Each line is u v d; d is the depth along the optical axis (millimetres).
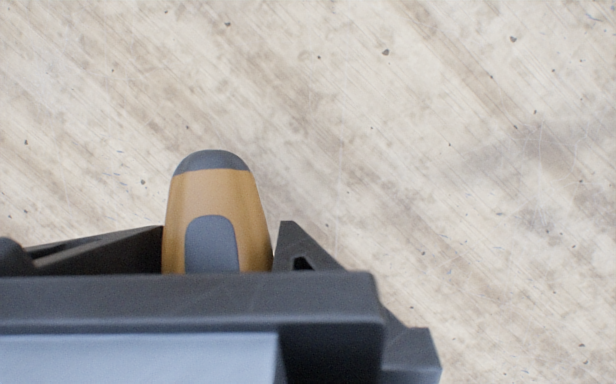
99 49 132
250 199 90
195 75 130
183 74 131
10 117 144
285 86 128
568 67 115
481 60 118
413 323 149
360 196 136
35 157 148
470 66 119
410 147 129
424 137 127
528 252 134
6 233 160
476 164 127
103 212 151
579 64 115
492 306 142
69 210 153
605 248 130
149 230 88
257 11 122
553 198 128
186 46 128
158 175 143
